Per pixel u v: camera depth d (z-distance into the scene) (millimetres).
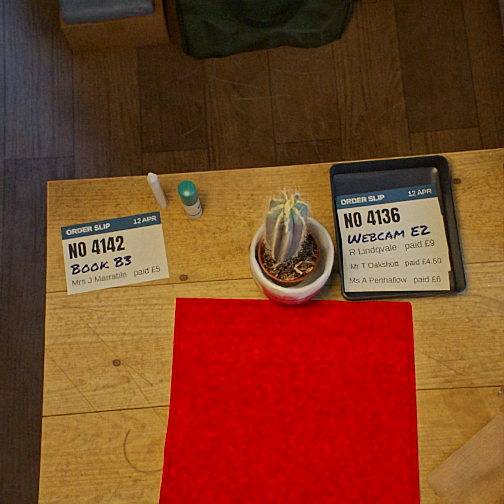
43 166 1777
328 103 1805
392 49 1841
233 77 1833
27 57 1861
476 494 833
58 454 859
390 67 1828
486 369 873
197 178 954
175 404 866
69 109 1818
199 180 953
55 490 848
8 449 1590
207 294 908
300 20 1733
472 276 906
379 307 892
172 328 897
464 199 935
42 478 852
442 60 1828
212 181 952
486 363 875
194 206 886
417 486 834
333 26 1773
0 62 1858
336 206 929
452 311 894
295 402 863
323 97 1810
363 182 942
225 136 1788
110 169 1771
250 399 860
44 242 1721
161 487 837
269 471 842
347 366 874
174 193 949
